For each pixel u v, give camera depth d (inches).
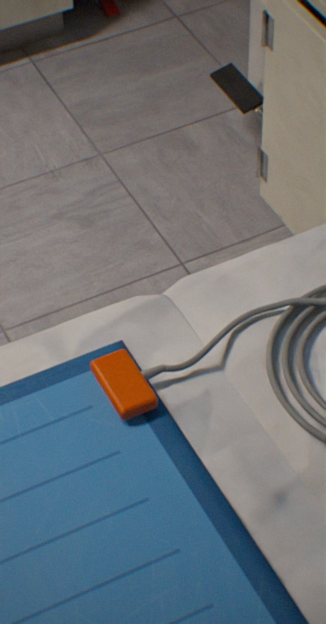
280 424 39.56
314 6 68.35
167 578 35.56
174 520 36.85
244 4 100.22
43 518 37.02
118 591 35.33
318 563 35.95
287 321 42.12
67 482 37.86
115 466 38.20
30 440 38.95
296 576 35.69
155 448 38.61
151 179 86.52
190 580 35.49
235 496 37.52
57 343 41.75
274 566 35.92
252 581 35.42
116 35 97.90
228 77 84.53
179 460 38.28
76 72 94.88
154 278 80.17
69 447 38.73
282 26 69.05
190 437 38.98
